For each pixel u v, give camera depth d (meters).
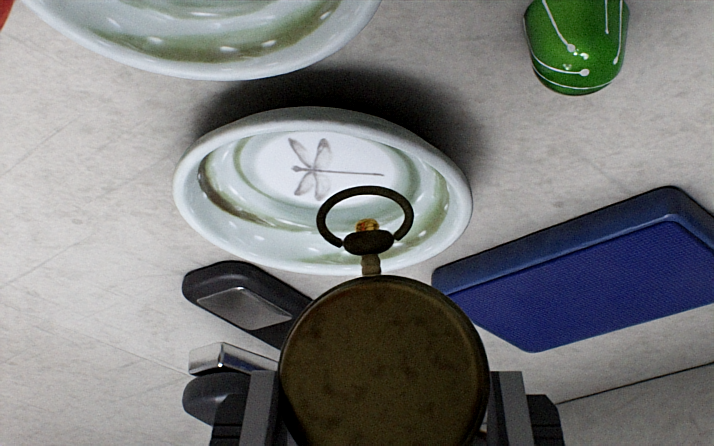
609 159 0.376
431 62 0.338
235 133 0.335
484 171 0.387
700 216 0.392
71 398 0.603
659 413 0.519
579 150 0.373
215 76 0.312
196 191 0.375
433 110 0.358
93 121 0.376
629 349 0.505
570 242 0.405
